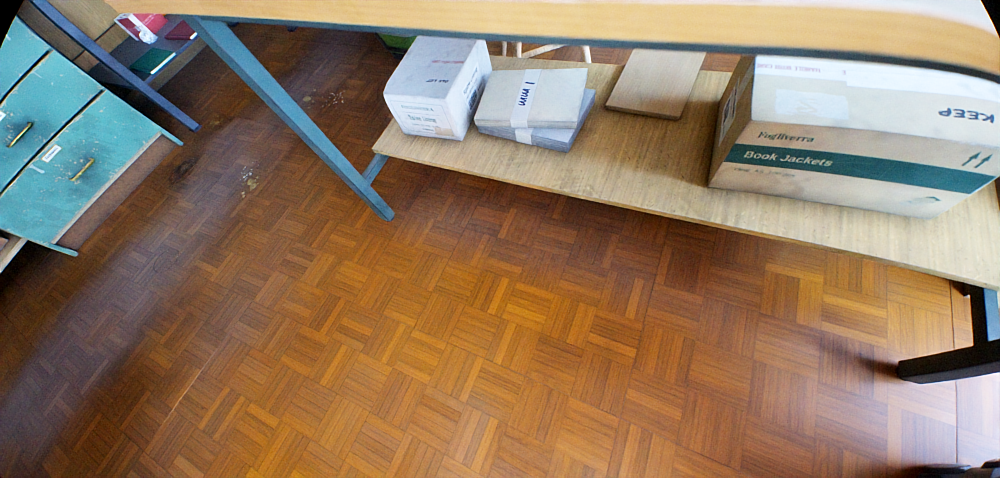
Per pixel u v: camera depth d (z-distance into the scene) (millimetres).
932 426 672
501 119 903
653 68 947
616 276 936
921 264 613
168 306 1211
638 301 894
